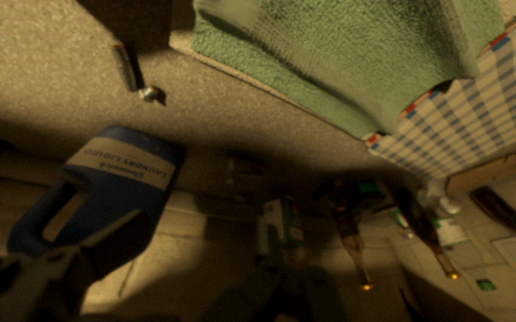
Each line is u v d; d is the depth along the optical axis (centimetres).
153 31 13.8
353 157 30.6
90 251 6.1
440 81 15.7
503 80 17.7
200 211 36.6
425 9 10.3
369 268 54.8
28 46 13.4
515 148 31.0
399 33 12.7
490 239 46.0
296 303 5.5
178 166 24.8
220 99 20.0
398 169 34.9
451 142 27.0
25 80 15.8
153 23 13.3
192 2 11.0
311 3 11.3
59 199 14.9
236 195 38.8
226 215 39.4
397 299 51.9
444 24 10.5
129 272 24.6
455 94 18.9
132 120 21.3
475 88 18.5
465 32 11.9
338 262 49.5
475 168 35.7
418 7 10.4
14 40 12.9
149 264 26.7
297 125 23.9
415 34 12.4
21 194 22.7
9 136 21.7
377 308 45.3
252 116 22.3
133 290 23.5
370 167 33.6
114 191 16.4
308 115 22.6
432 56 13.6
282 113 22.2
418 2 10.1
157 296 24.6
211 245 34.4
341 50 13.9
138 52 15.0
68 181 15.7
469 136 25.9
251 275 5.6
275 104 21.0
